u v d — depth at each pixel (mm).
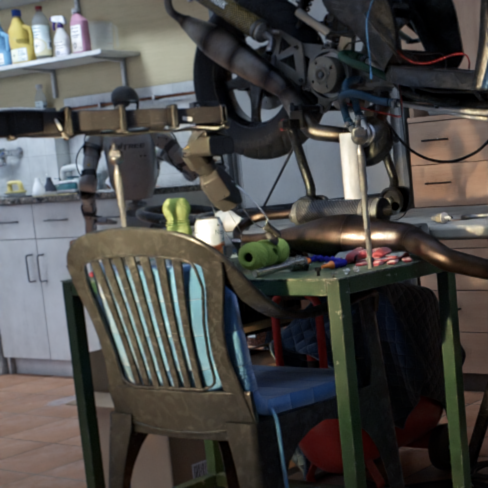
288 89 3031
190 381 2226
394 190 3262
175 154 4743
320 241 2468
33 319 5367
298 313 2199
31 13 5906
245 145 3248
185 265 2158
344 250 2446
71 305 2522
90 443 2564
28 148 5931
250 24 3040
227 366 2163
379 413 2471
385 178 4352
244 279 2100
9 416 4524
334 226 2449
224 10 3080
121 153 2410
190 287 2150
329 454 2947
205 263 2096
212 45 3111
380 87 3002
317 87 3014
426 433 3248
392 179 3290
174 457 2988
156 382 2272
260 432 2190
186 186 5097
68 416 4426
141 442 2485
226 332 2159
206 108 2202
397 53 2886
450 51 3099
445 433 3214
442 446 3209
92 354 3101
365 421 2432
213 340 2157
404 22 3060
